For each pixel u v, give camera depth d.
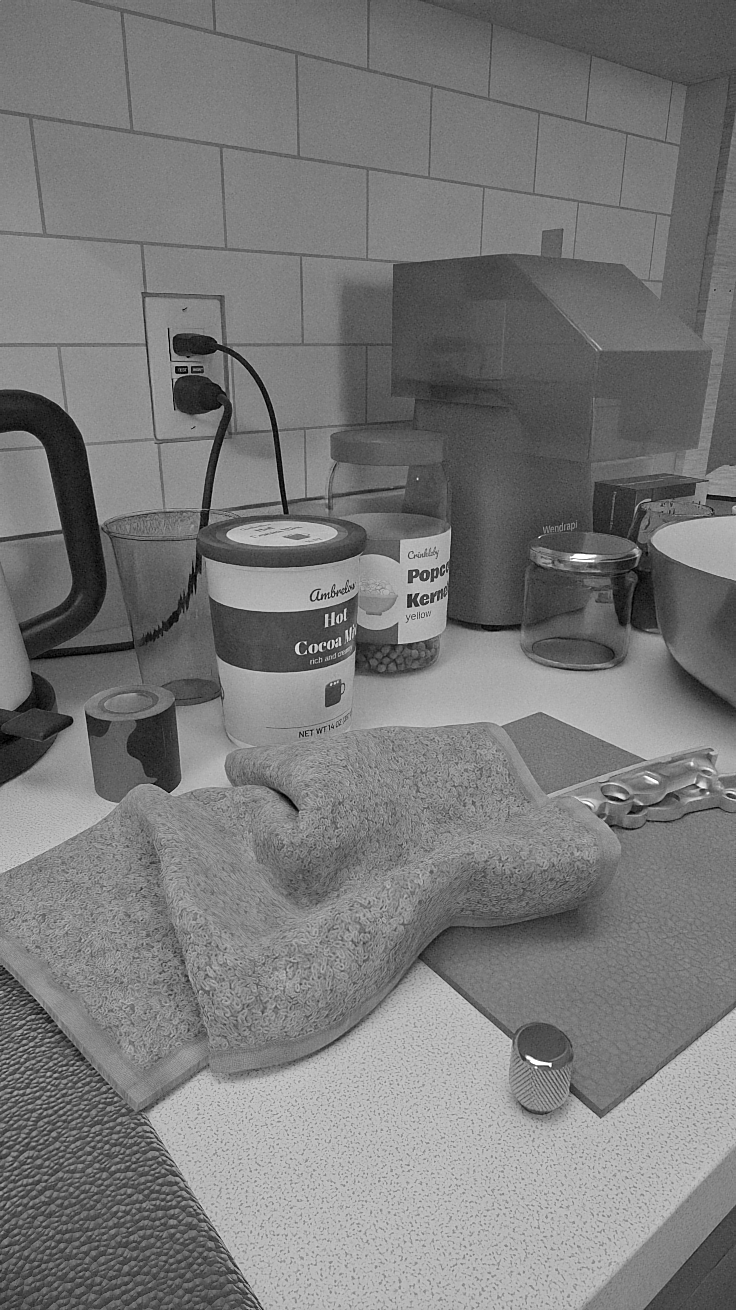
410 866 0.313
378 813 0.373
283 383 0.768
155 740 0.440
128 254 0.649
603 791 0.425
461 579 0.702
